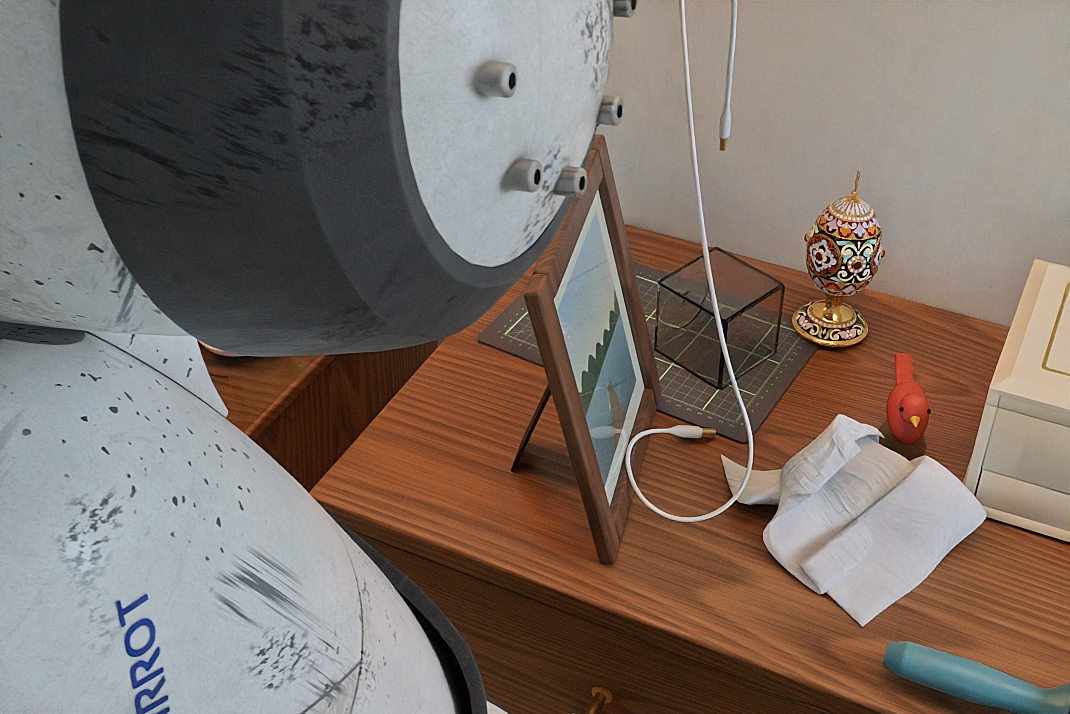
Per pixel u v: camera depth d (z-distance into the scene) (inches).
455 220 7.39
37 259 7.63
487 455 45.23
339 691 11.03
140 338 10.31
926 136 47.52
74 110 6.71
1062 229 47.20
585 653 42.83
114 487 8.85
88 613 8.61
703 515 42.27
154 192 6.84
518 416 46.68
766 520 42.85
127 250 7.17
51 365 9.03
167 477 9.35
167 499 9.27
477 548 42.08
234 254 7.03
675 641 39.71
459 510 43.32
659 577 41.11
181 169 6.73
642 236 54.82
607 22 8.10
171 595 9.17
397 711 12.12
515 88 7.07
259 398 52.65
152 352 10.46
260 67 6.42
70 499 8.58
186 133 6.62
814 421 46.34
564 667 43.77
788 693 38.75
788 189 51.30
